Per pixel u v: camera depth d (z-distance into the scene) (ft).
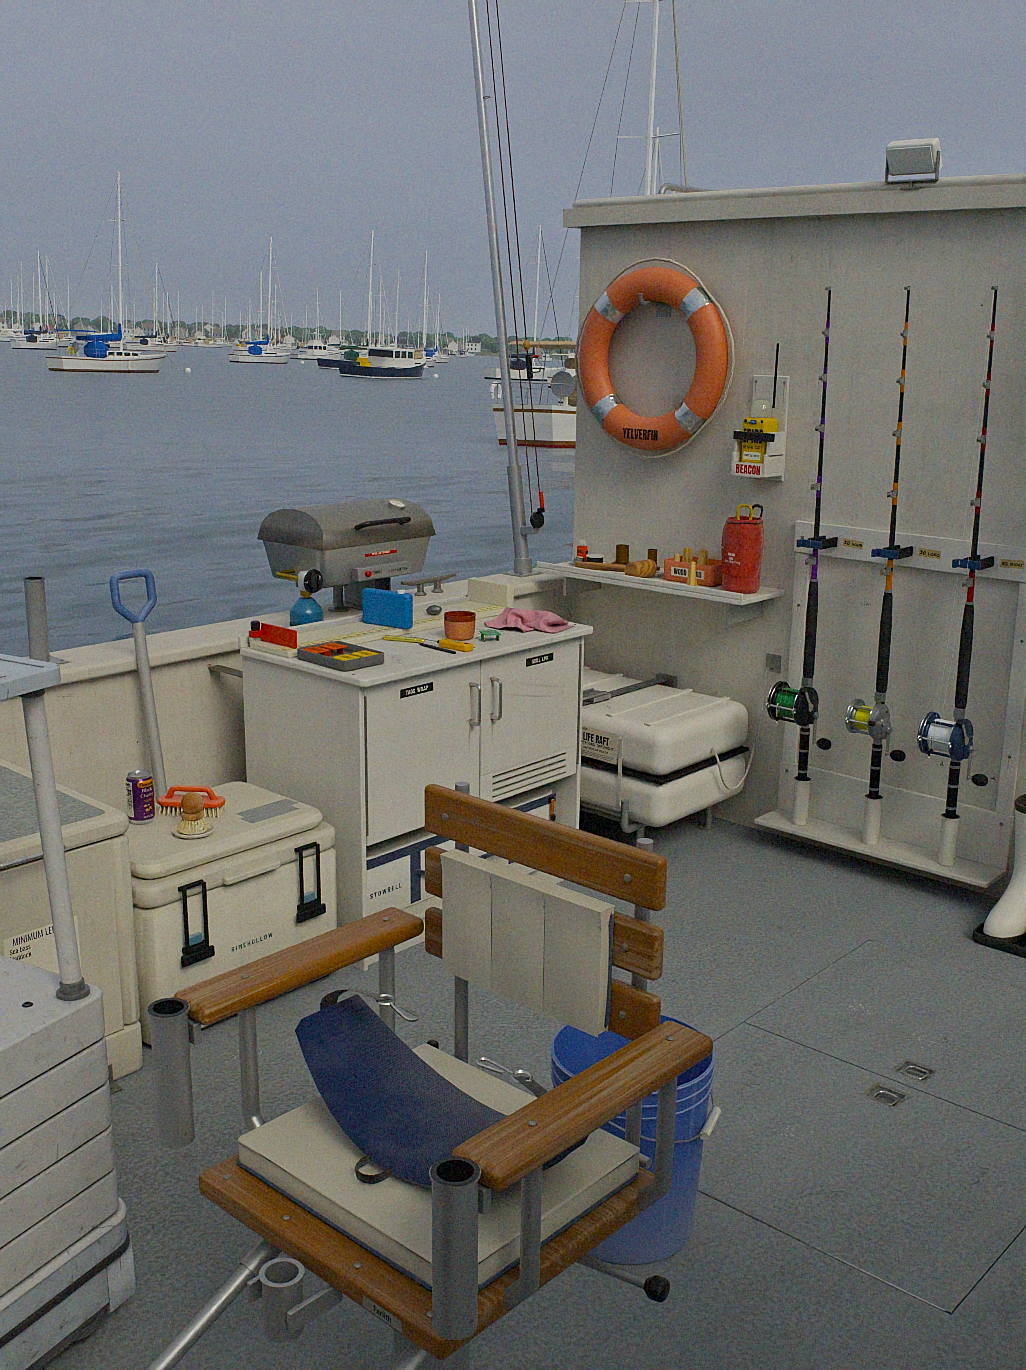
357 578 13.286
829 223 13.434
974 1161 9.116
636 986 6.098
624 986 6.071
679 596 15.469
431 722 11.845
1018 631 12.839
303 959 6.465
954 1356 7.326
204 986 6.178
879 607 13.820
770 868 14.182
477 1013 11.060
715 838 15.013
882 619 13.377
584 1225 5.812
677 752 13.866
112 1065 9.892
